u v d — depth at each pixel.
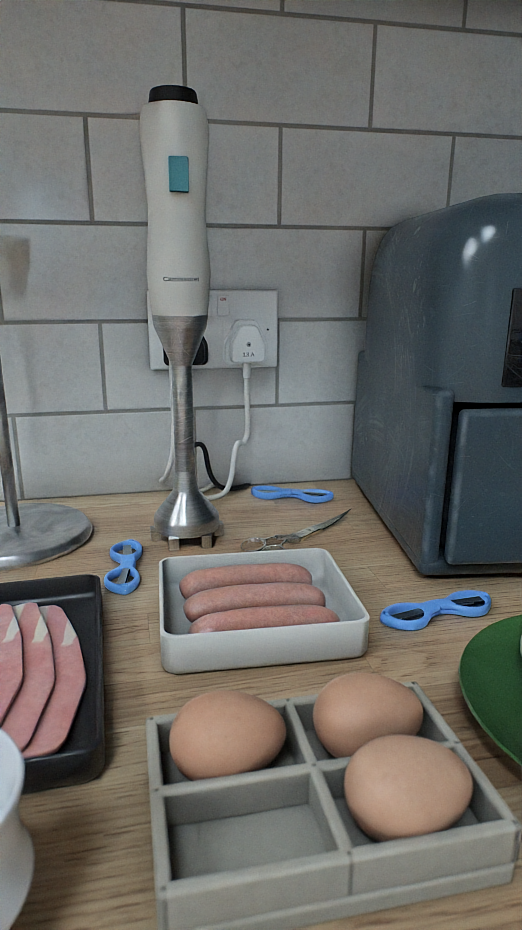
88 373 0.690
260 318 0.702
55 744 0.333
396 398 0.580
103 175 0.636
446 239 0.473
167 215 0.508
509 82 0.691
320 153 0.672
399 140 0.685
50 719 0.351
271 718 0.296
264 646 0.404
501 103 0.696
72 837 0.287
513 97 0.697
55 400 0.691
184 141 0.490
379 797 0.252
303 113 0.657
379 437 0.642
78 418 0.702
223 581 0.479
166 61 0.617
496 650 0.405
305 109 0.656
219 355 0.705
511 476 0.487
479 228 0.453
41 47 0.593
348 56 0.650
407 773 0.255
